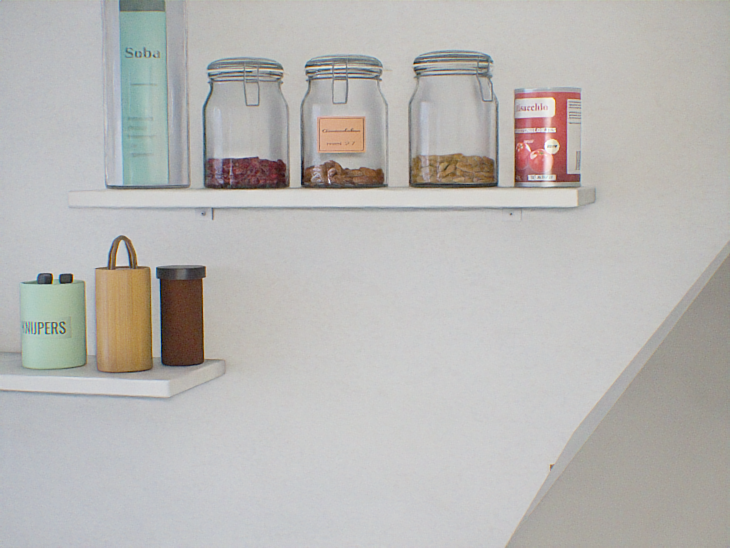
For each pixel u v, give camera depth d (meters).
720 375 1.179
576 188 1.390
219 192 1.493
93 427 1.759
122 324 1.584
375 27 1.612
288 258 1.666
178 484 1.731
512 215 1.578
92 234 1.737
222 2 1.664
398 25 1.604
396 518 1.653
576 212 1.563
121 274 1.580
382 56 1.613
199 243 1.697
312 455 1.677
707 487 1.106
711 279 1.255
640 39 1.528
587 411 1.578
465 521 1.629
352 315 1.649
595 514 1.109
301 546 1.691
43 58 1.737
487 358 1.606
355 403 1.656
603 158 1.550
